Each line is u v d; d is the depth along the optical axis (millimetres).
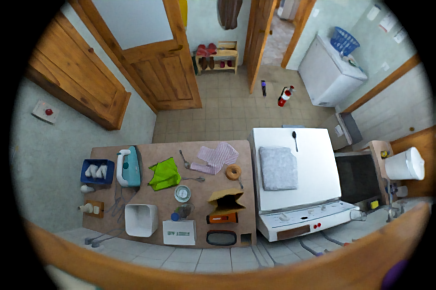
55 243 107
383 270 98
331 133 1434
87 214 570
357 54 1253
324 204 630
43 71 282
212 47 1677
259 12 1101
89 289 84
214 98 1945
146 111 1573
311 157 707
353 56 1333
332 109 1949
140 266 127
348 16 1029
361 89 1348
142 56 955
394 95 906
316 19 1223
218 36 1645
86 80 551
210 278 121
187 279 116
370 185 772
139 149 746
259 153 712
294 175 658
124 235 579
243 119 1831
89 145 721
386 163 702
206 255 509
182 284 111
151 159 727
